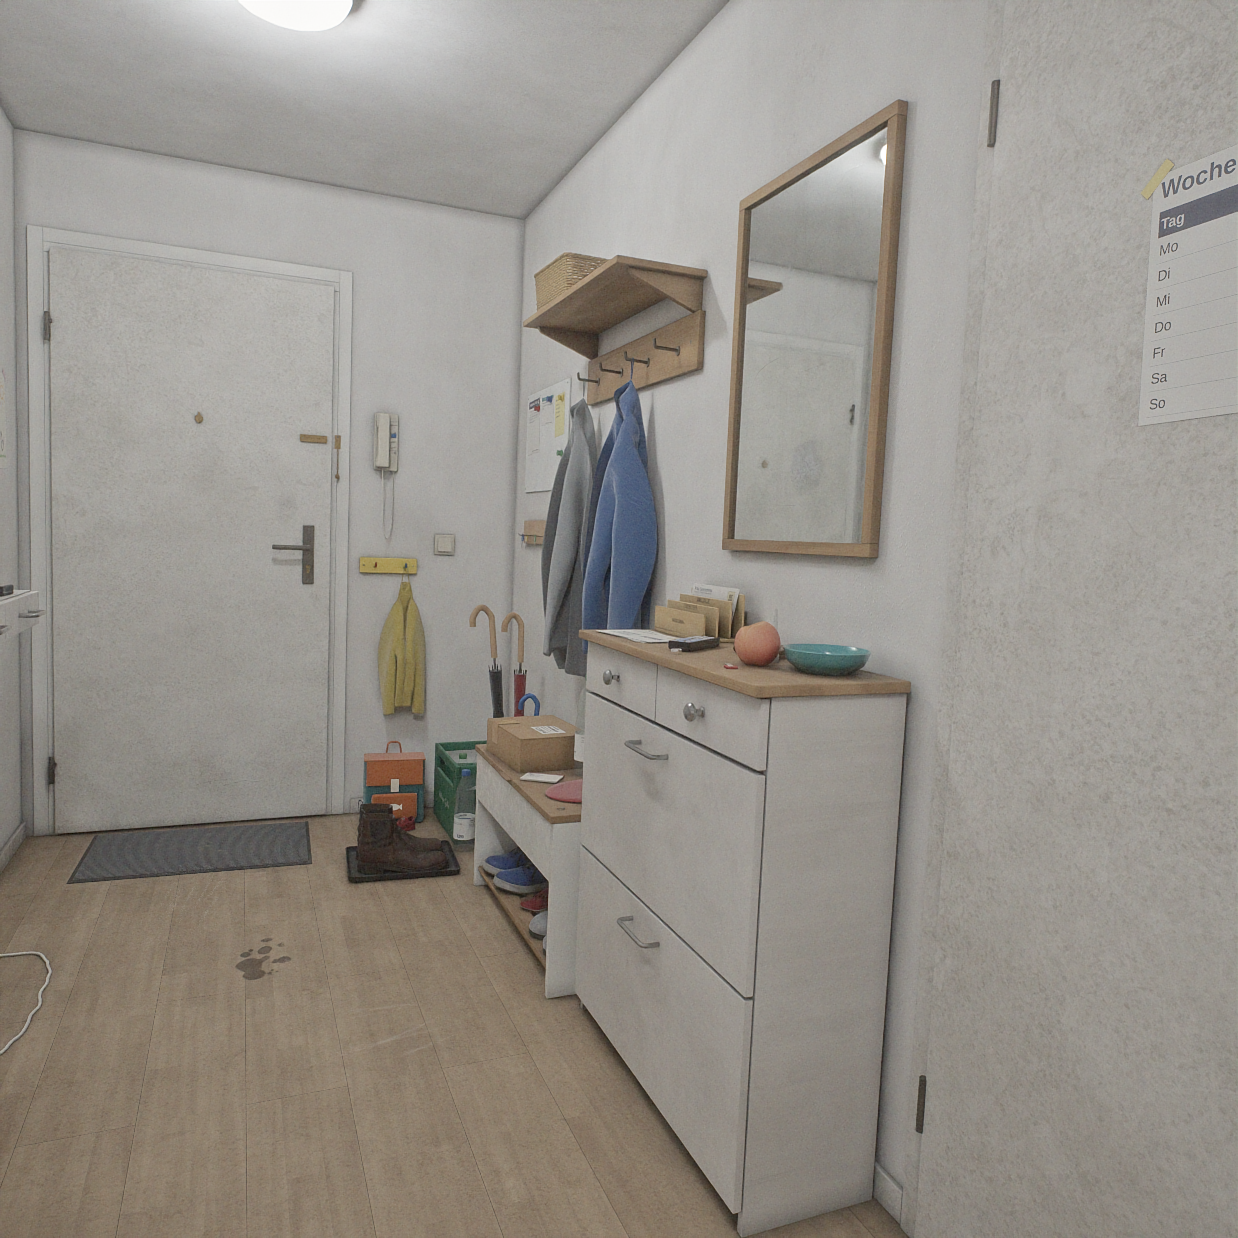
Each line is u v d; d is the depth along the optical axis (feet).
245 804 11.387
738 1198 4.903
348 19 7.508
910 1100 4.974
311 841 10.820
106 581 10.576
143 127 9.752
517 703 10.590
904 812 5.113
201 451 10.829
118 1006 6.992
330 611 11.618
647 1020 5.937
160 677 10.887
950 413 4.802
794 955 4.886
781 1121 4.957
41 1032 6.597
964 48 4.727
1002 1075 4.317
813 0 5.987
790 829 4.801
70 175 10.153
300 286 11.075
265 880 9.580
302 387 11.189
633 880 6.163
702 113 7.428
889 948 5.223
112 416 10.445
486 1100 6.027
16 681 10.221
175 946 8.014
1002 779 4.330
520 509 12.202
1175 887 3.526
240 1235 4.798
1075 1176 3.938
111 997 7.118
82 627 10.527
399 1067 6.355
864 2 5.494
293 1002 7.159
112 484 10.508
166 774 11.010
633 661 6.189
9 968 7.503
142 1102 5.856
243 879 9.582
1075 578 3.959
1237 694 3.312
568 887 7.358
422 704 11.912
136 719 10.830
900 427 5.167
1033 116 4.187
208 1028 6.742
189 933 8.277
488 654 12.496
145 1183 5.144
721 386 7.102
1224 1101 3.346
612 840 6.515
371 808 10.366
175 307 10.586
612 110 8.910
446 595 12.200
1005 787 4.313
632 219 8.752
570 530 9.178
